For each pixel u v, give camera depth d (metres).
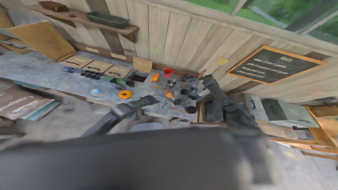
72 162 0.076
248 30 0.541
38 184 0.067
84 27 0.751
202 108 1.442
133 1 0.525
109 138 0.094
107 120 0.332
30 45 0.651
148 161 0.086
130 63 1.003
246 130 0.159
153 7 0.532
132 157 0.085
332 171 1.469
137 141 0.094
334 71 0.667
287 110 0.963
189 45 0.709
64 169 0.073
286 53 0.605
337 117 0.946
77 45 0.925
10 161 0.071
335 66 0.635
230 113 0.438
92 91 0.681
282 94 1.038
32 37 0.644
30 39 0.640
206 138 0.108
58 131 1.146
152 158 0.088
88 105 1.403
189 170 0.087
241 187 0.087
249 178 0.114
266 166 0.126
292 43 0.557
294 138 1.056
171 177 0.082
